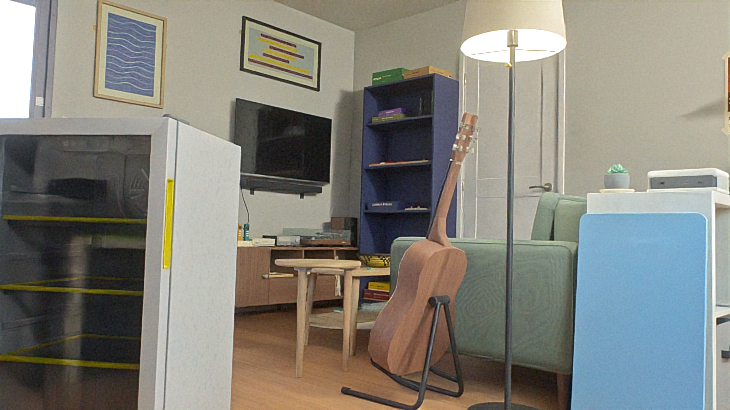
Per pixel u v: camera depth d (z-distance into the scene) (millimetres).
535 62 4166
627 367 1864
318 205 5050
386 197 4994
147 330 1320
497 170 4318
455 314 2310
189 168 1451
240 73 4498
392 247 2644
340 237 4863
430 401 2183
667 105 3546
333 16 5041
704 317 1742
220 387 1666
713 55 3394
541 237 2312
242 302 3968
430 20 4822
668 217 1850
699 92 3432
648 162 3599
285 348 3105
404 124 4704
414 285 2086
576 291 2077
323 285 4503
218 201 1629
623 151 3705
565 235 2221
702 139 3405
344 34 5320
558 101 4021
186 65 4169
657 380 1800
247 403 2091
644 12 3671
